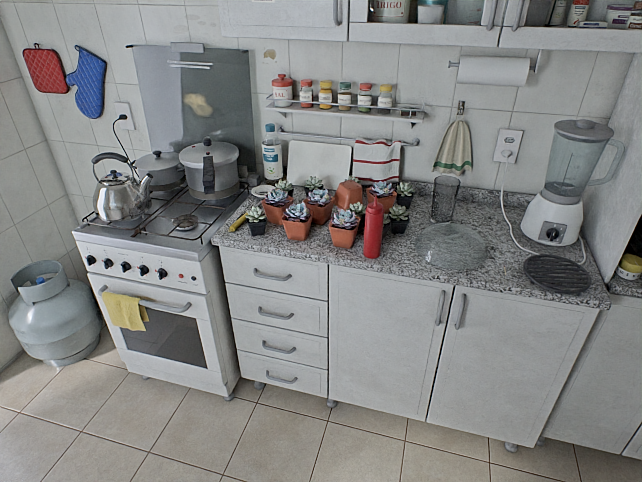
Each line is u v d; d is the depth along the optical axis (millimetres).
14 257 2030
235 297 1592
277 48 1551
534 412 1480
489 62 1293
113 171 1498
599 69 1312
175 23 1607
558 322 1255
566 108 1395
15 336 2097
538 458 1680
